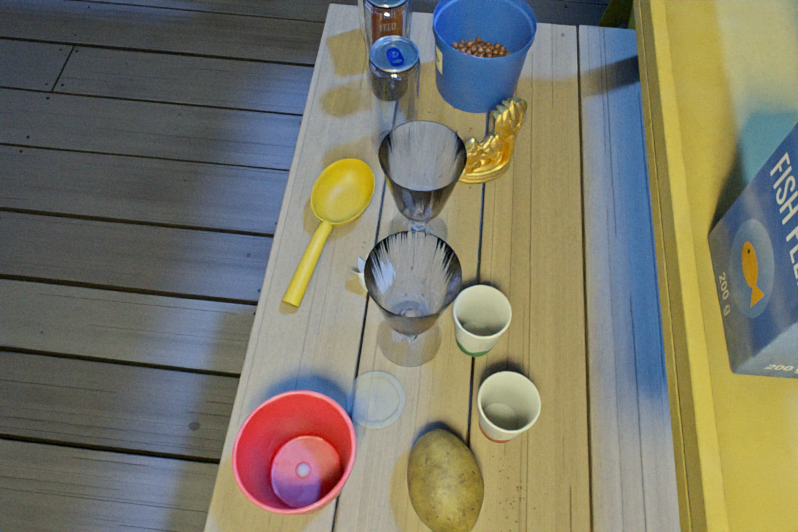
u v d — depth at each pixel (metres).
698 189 0.475
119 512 1.377
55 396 1.493
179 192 1.765
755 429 0.391
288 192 0.828
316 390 0.705
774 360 0.384
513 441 0.683
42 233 1.698
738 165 0.486
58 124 1.872
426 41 0.961
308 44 2.041
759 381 0.406
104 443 1.445
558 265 0.785
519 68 0.846
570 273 0.780
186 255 1.674
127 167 1.802
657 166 0.481
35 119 1.879
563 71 0.937
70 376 1.516
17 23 2.065
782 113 0.511
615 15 1.999
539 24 0.983
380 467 0.668
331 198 0.819
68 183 1.774
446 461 0.603
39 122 1.874
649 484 0.665
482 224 0.814
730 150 0.493
